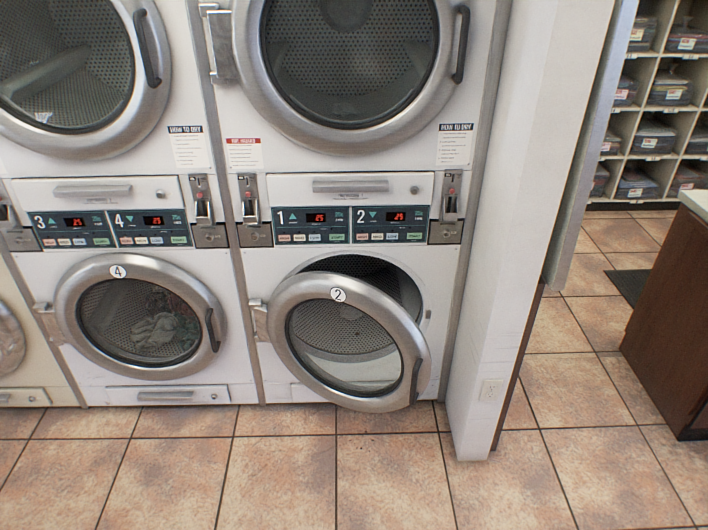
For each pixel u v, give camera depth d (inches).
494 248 56.82
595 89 43.88
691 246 75.95
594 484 73.72
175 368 77.25
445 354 79.28
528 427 82.30
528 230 51.59
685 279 77.46
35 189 59.38
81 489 73.27
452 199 62.51
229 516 70.06
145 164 58.55
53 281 68.64
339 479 74.81
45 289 69.46
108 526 68.72
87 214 62.26
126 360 76.77
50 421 83.38
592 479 74.39
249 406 86.19
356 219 63.79
